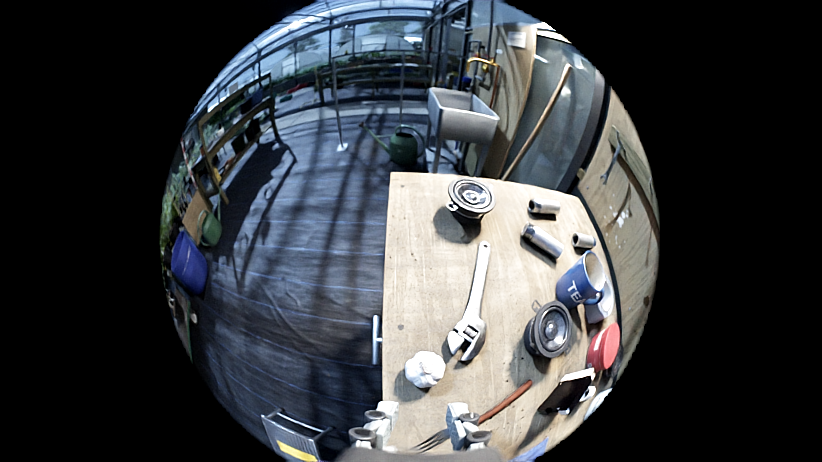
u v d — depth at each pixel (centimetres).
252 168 190.6
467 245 34.7
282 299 106.7
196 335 59.1
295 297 108.9
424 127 241.7
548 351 19.4
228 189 168.9
